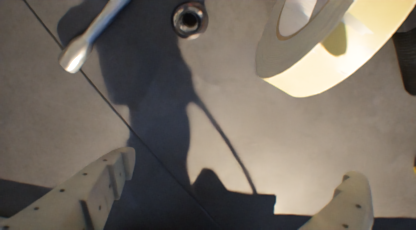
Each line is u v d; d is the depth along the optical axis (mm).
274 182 265
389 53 214
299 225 284
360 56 104
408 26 175
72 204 80
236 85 232
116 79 235
